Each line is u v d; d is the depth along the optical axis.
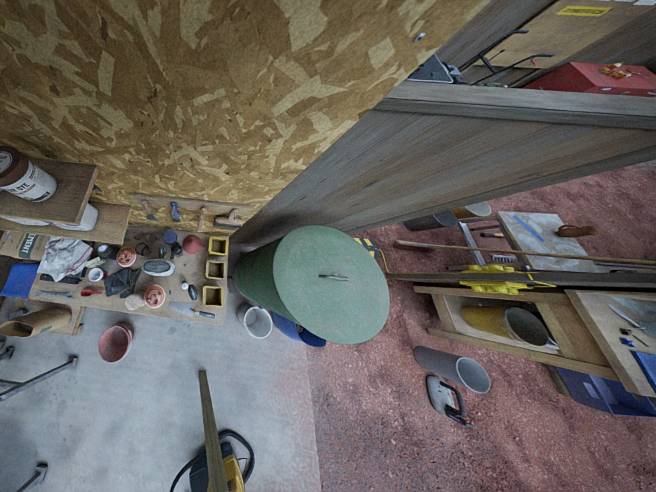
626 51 2.205
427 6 0.179
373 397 1.561
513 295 1.303
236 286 1.626
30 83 0.311
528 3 1.954
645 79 2.166
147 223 1.165
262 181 0.521
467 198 0.686
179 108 0.323
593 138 0.409
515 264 1.568
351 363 1.652
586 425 1.484
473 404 1.538
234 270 1.648
